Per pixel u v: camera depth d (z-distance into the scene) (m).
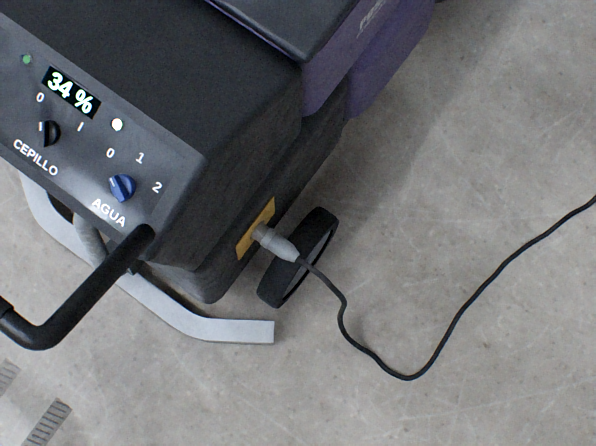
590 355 2.365
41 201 2.373
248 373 2.356
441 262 2.407
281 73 1.671
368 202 2.434
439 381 2.353
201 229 1.735
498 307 2.387
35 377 2.351
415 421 2.336
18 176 2.443
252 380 2.353
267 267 2.403
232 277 2.138
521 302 2.389
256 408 2.341
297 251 2.017
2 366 2.356
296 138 1.947
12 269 2.400
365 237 2.418
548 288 2.396
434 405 2.343
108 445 2.322
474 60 2.503
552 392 2.349
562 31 2.520
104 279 1.455
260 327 2.319
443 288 2.395
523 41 2.514
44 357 2.360
